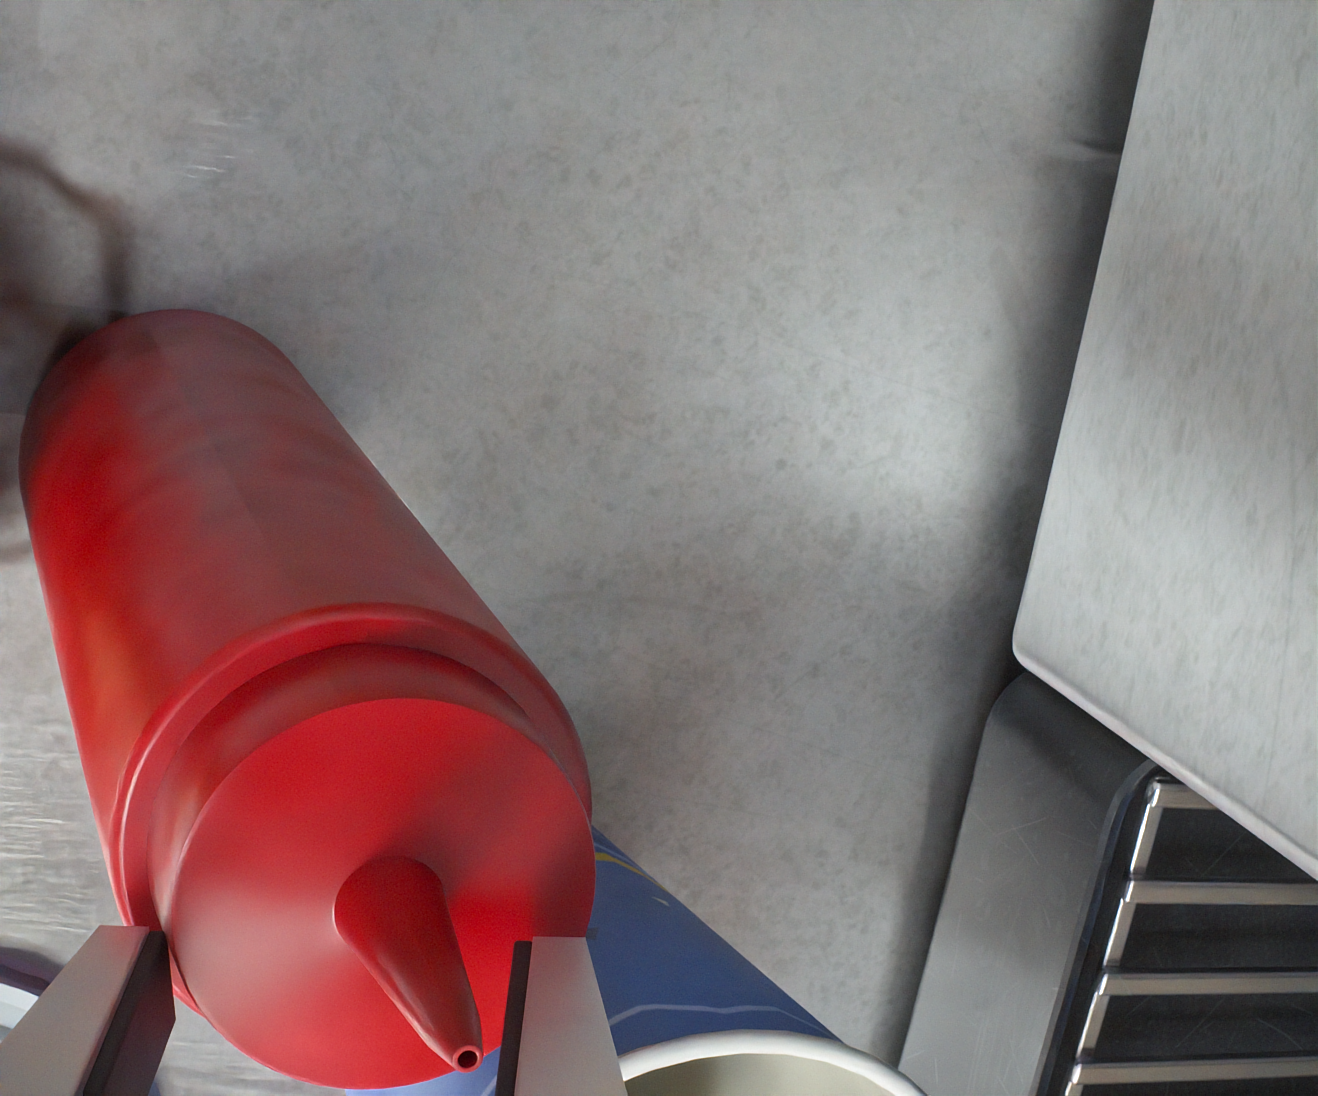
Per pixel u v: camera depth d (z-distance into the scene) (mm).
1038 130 429
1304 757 352
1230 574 376
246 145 380
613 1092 205
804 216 418
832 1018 474
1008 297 437
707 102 405
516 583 421
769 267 419
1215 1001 479
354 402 400
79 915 411
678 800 446
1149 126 410
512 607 422
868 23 411
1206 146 392
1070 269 440
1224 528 378
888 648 452
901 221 425
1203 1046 482
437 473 409
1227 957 477
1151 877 415
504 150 395
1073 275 441
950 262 431
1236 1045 486
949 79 420
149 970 226
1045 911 427
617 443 419
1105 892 460
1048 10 422
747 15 403
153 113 373
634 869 393
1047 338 443
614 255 408
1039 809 433
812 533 438
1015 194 431
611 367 414
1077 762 423
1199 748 379
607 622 429
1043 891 428
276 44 376
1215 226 388
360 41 381
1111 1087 477
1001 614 458
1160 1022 476
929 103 420
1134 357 409
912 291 430
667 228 410
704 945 353
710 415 424
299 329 393
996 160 428
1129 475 407
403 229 394
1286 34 372
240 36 374
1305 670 354
